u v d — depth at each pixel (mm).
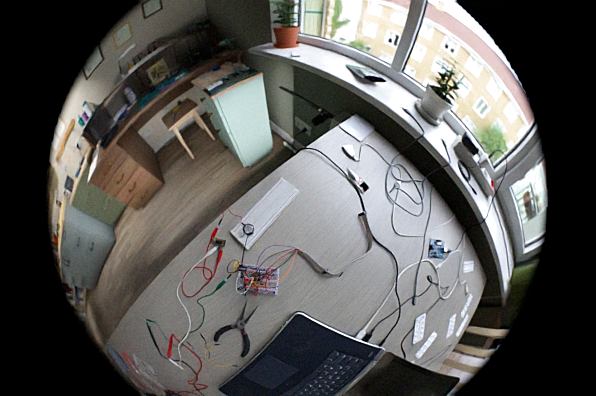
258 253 307
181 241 1006
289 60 493
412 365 117
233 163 1264
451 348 147
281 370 190
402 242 315
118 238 935
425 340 200
